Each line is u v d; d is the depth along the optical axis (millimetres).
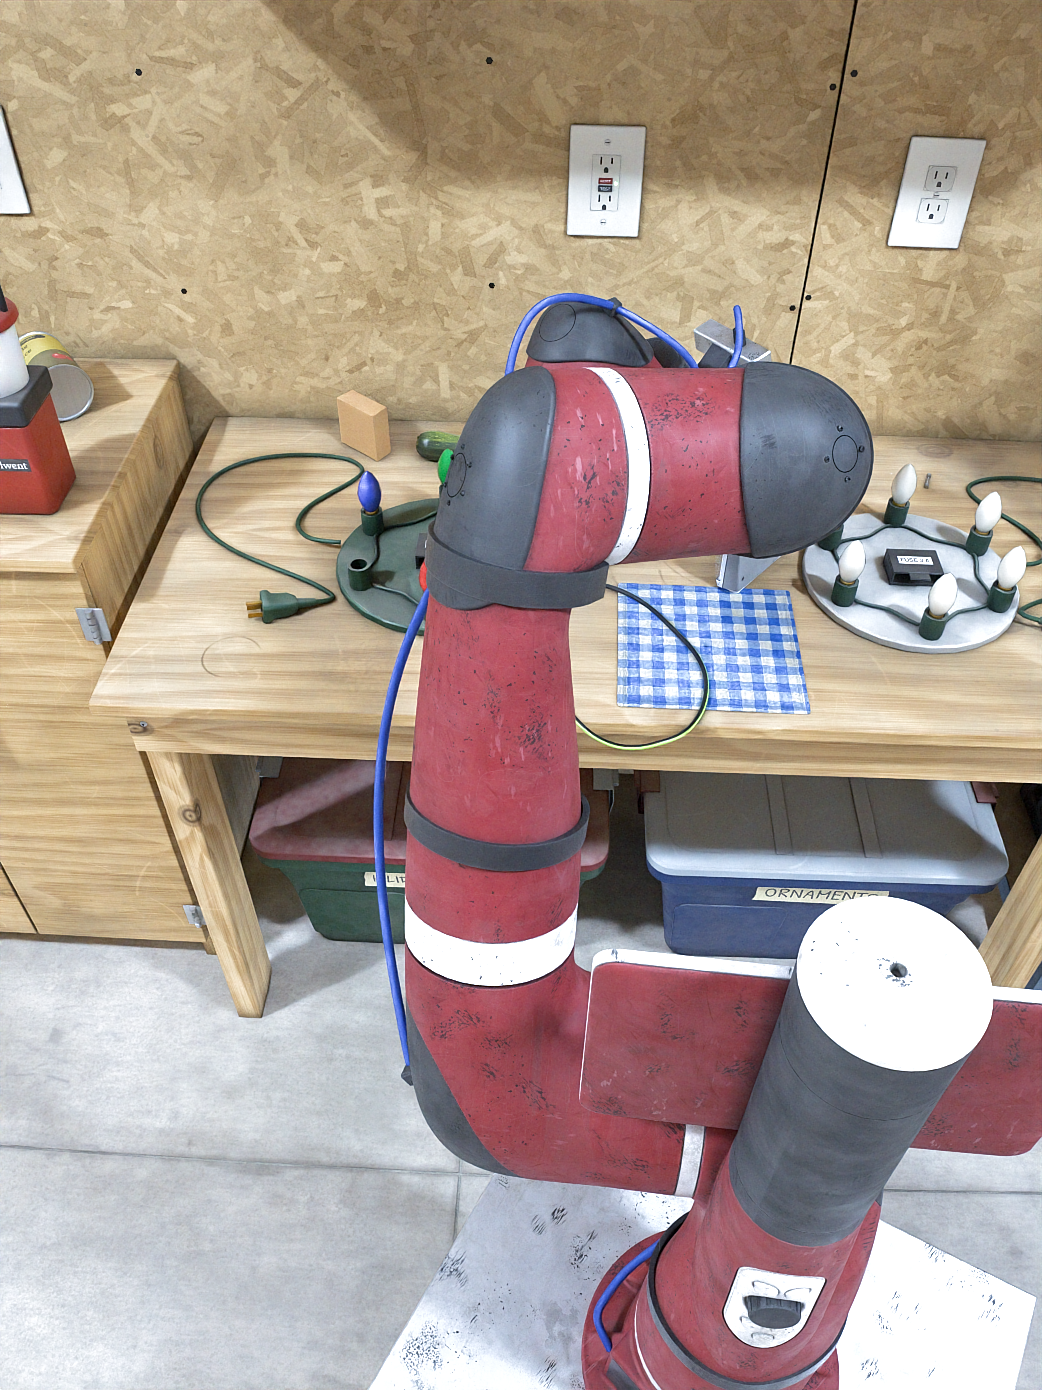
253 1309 1457
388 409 1577
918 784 1704
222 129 1313
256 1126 1635
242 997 1713
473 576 555
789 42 1219
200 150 1331
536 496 539
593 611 1296
